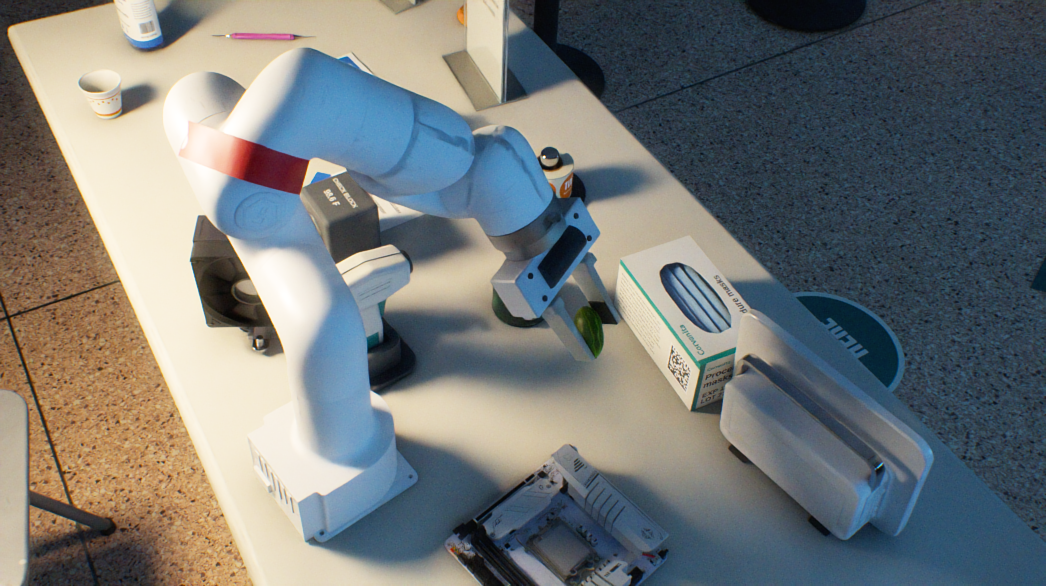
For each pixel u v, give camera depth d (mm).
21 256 2482
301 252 1069
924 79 3009
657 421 1290
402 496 1213
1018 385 2294
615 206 1545
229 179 858
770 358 1182
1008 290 2477
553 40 2852
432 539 1177
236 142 852
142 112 1662
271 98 840
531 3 3235
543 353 1357
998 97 2957
